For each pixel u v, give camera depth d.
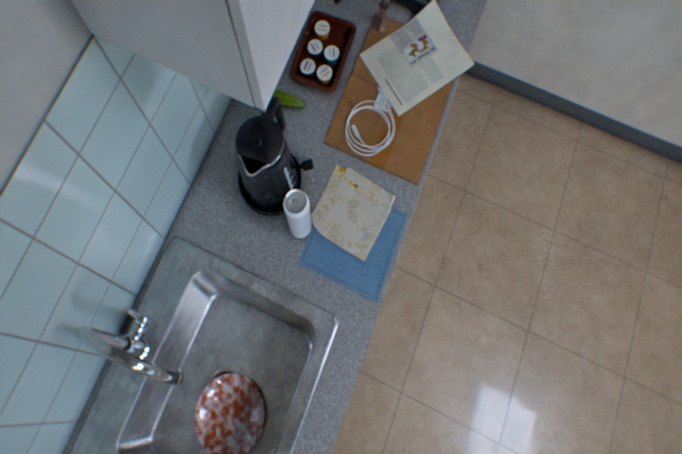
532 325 2.109
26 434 0.973
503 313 2.124
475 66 2.375
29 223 0.785
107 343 0.851
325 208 1.289
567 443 1.980
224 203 1.302
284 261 1.257
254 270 1.251
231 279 1.243
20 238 0.777
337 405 1.160
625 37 1.877
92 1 0.687
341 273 1.245
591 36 1.940
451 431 1.998
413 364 2.070
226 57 0.652
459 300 2.141
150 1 0.618
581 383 2.042
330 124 1.362
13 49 0.656
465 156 2.326
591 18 1.873
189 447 1.299
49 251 0.856
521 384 2.044
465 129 2.365
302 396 1.164
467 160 2.321
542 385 2.042
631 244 2.201
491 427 2.000
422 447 1.982
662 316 2.113
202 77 0.735
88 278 1.001
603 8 1.816
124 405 1.164
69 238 0.898
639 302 2.131
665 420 2.000
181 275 1.247
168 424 1.315
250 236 1.276
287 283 1.241
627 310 2.122
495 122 2.373
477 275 2.171
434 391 2.040
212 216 1.292
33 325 0.880
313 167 1.284
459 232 2.225
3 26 0.632
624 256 2.187
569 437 1.986
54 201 0.825
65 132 0.795
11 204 0.735
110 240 1.032
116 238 1.052
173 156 1.171
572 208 2.250
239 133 1.112
